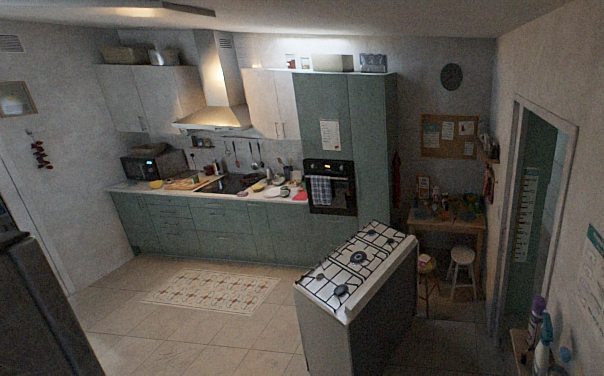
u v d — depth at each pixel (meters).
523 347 1.098
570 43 1.018
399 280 2.144
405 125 3.153
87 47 2.838
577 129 0.926
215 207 3.015
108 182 3.056
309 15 1.569
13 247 0.681
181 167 3.434
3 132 2.324
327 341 1.748
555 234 1.063
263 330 2.495
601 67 0.801
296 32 2.801
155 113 2.998
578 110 0.935
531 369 1.021
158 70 2.844
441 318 2.661
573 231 0.940
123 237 3.217
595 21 0.845
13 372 0.687
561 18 1.112
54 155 2.629
